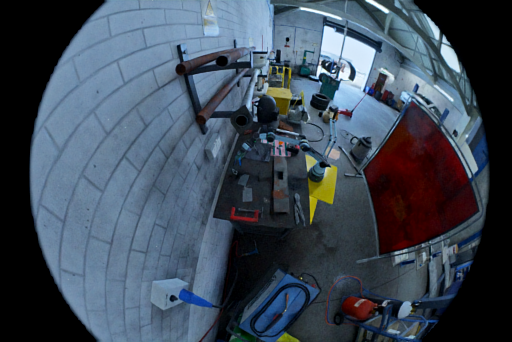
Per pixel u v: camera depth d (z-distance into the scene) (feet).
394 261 3.323
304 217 2.640
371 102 15.708
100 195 0.472
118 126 0.588
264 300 2.041
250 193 2.977
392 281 2.859
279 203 2.683
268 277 3.321
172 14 0.459
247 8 2.087
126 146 0.717
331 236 4.933
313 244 4.808
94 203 0.407
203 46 1.313
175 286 1.039
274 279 2.644
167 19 0.464
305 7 5.398
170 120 1.243
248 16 2.461
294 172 3.304
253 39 3.909
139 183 0.916
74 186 0.229
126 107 0.613
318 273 4.065
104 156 0.502
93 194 0.404
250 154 3.642
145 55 0.547
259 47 5.508
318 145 8.151
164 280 1.056
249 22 2.772
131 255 0.697
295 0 4.801
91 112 0.293
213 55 1.319
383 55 10.462
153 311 0.647
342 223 5.226
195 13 0.726
